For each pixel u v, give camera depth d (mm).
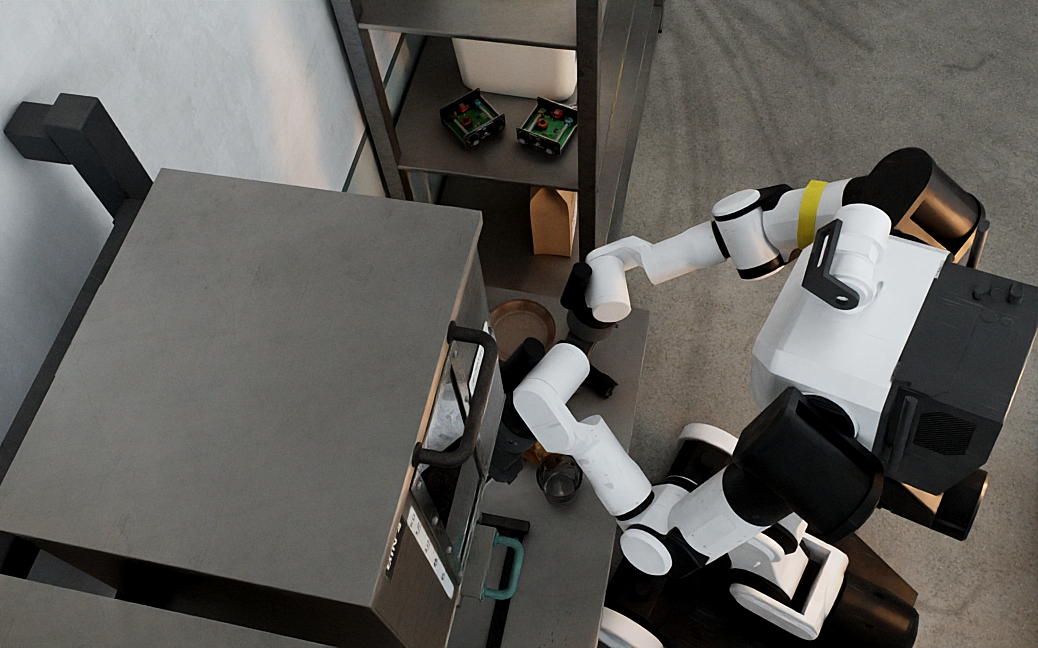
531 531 1648
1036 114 3034
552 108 1903
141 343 770
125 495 703
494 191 2387
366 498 690
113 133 871
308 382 742
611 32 2037
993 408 1032
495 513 1669
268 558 672
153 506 697
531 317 1864
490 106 1919
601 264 1575
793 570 2015
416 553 803
